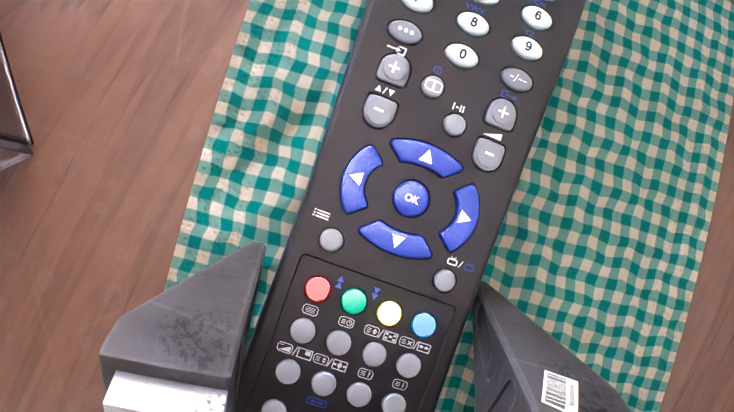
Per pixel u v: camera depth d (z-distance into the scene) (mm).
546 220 175
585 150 177
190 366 101
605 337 179
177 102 162
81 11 157
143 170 161
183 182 162
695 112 182
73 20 157
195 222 162
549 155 175
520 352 132
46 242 157
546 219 175
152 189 161
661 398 182
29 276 157
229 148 163
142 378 100
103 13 158
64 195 158
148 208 161
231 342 110
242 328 117
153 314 112
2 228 155
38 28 156
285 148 165
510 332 140
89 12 158
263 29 164
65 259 158
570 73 176
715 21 183
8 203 155
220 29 163
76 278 159
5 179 155
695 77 182
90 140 159
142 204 161
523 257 175
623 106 179
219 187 163
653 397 182
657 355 181
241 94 163
